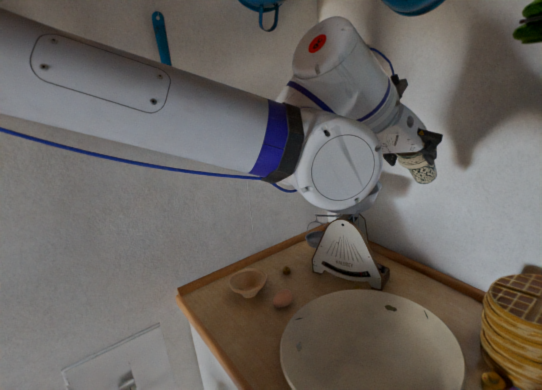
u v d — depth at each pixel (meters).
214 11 0.931
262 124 0.358
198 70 0.941
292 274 1.095
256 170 0.383
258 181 1.134
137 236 0.952
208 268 1.104
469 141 0.839
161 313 1.049
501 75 0.746
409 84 0.923
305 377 0.716
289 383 0.685
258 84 1.054
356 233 0.965
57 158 0.807
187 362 1.145
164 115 0.328
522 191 0.777
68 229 0.854
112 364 0.983
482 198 0.853
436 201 0.956
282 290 0.954
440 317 0.872
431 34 0.841
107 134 0.336
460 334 0.817
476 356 0.757
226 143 0.352
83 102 0.309
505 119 0.763
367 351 0.780
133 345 1.006
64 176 0.823
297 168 0.358
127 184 0.907
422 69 0.883
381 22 0.939
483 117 0.798
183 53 0.910
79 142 0.825
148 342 1.030
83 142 0.829
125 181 0.902
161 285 1.027
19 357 0.864
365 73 0.497
